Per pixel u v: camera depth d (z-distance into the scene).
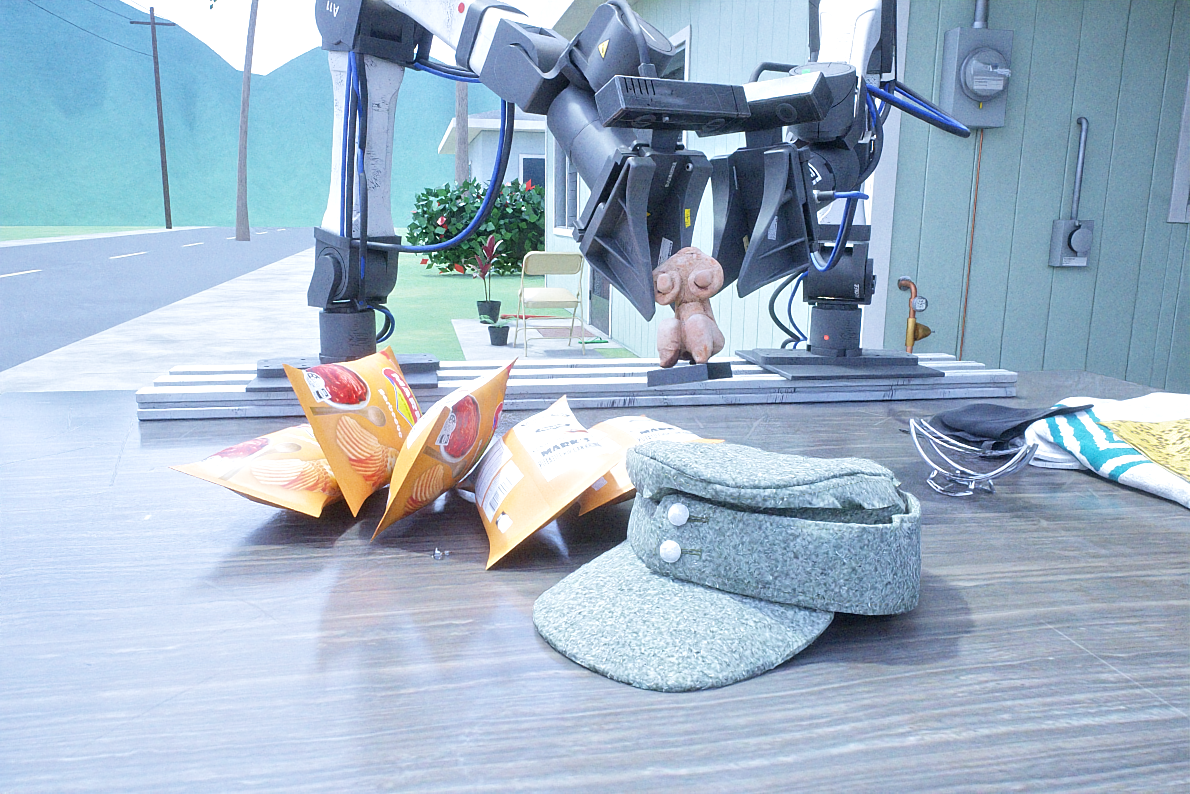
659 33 0.751
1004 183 3.352
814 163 0.800
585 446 0.601
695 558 0.486
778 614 0.469
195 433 0.899
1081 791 0.358
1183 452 0.766
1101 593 0.548
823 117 0.725
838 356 1.143
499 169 0.882
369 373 0.679
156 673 0.438
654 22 6.064
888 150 3.223
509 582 0.551
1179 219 3.510
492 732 0.393
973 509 0.702
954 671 0.451
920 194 3.295
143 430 0.908
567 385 1.028
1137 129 3.414
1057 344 3.530
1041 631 0.496
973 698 0.426
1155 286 3.565
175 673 0.438
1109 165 3.420
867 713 0.412
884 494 0.499
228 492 0.716
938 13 3.174
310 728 0.393
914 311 3.288
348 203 0.943
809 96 0.712
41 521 0.644
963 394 1.127
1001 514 0.691
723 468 0.480
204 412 0.958
